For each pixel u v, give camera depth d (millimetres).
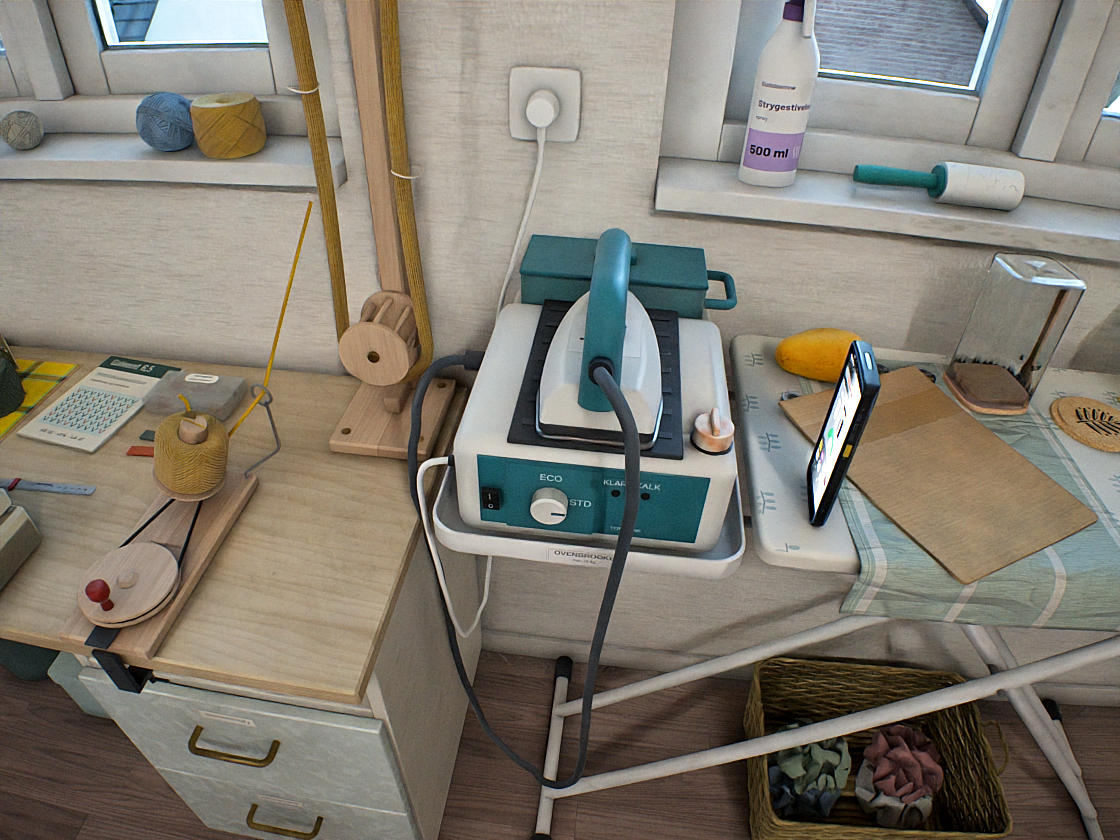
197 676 689
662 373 662
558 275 755
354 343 860
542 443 580
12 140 881
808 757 1240
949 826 1217
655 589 1339
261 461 859
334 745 826
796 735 1020
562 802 1278
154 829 1194
